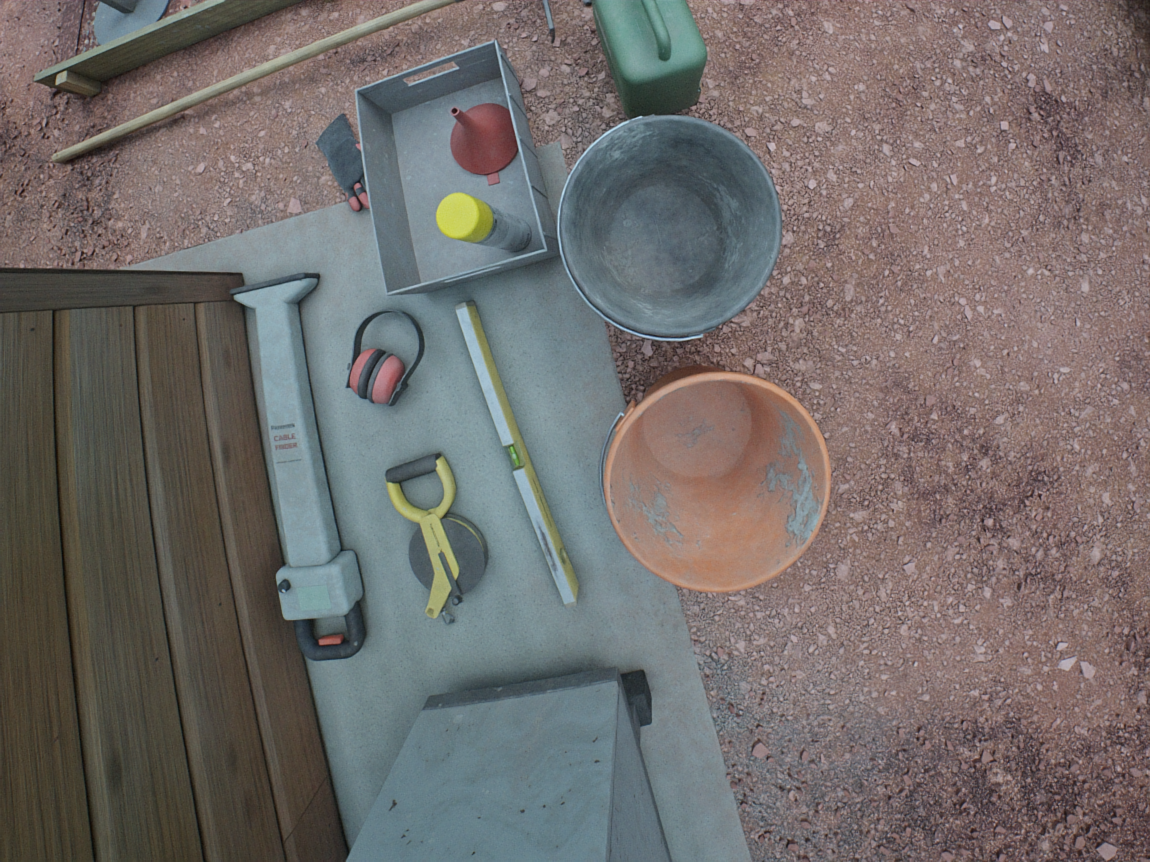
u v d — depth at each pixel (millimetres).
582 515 772
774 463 680
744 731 670
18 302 478
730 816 633
